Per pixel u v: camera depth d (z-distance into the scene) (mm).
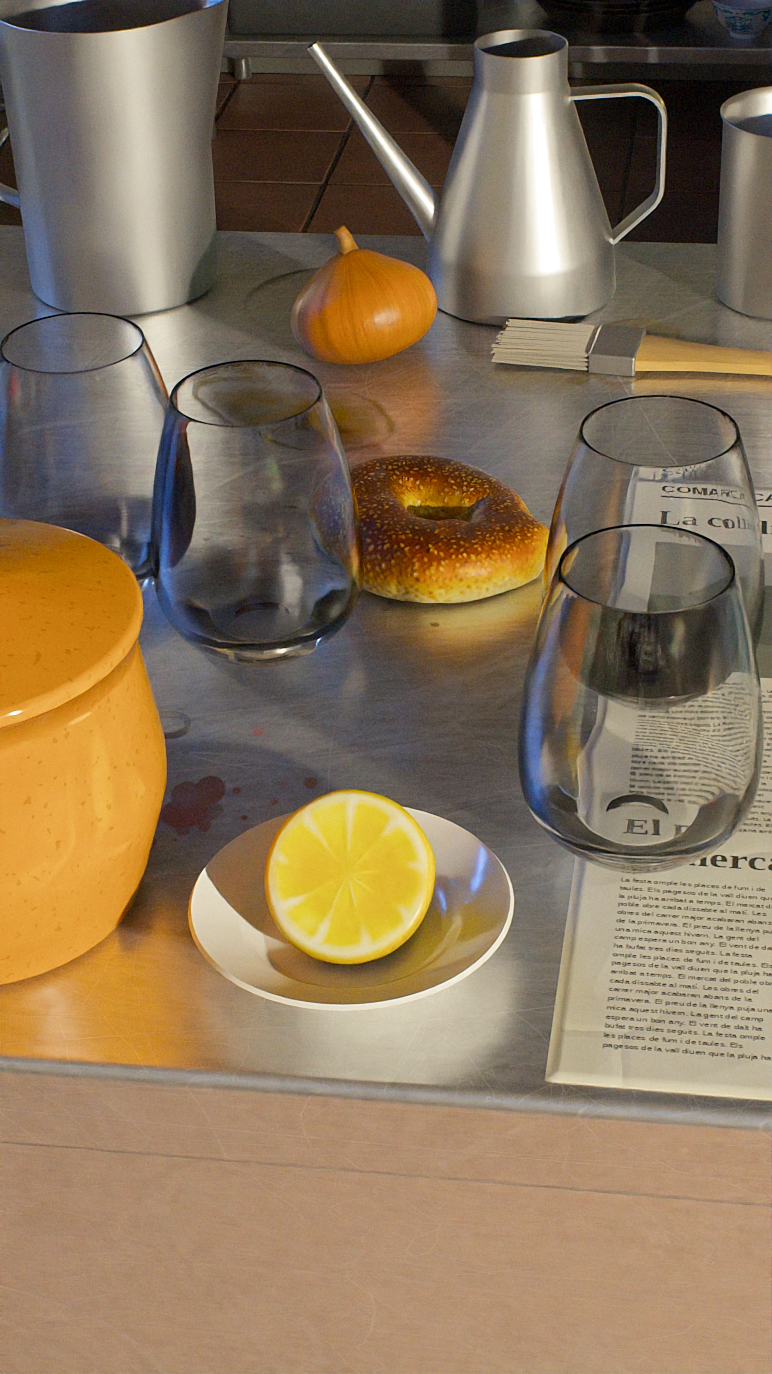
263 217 3667
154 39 1135
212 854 816
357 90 4174
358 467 997
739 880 793
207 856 815
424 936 762
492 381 1133
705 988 746
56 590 738
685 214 3623
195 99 1172
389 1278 803
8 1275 831
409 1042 729
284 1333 827
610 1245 778
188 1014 744
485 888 768
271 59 4257
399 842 747
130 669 737
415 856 745
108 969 764
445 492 991
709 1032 728
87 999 752
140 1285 824
